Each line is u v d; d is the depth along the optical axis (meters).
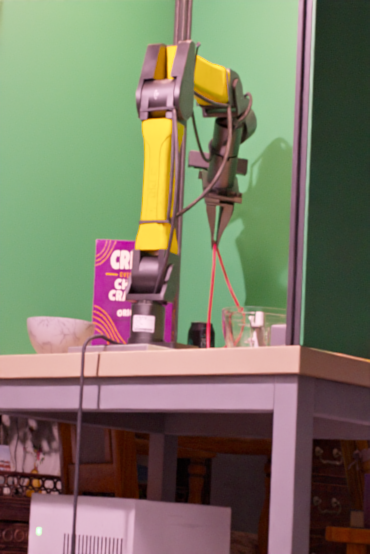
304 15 2.330
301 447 2.270
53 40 3.061
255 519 4.706
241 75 3.217
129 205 3.209
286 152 3.106
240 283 3.154
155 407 2.468
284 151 3.110
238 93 2.914
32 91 3.013
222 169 2.757
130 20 3.233
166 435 3.188
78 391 2.601
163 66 2.743
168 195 2.672
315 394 2.301
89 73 3.134
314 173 2.293
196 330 3.040
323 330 2.295
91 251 3.119
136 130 3.234
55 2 3.069
